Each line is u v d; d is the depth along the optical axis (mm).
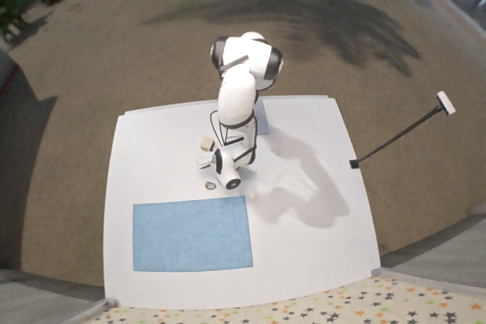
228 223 912
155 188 969
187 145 1063
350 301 613
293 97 1209
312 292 789
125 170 1002
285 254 861
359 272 816
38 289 1015
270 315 646
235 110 494
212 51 464
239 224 911
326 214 933
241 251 864
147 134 1088
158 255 843
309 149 1068
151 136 1083
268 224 915
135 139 1075
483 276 492
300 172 1016
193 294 783
